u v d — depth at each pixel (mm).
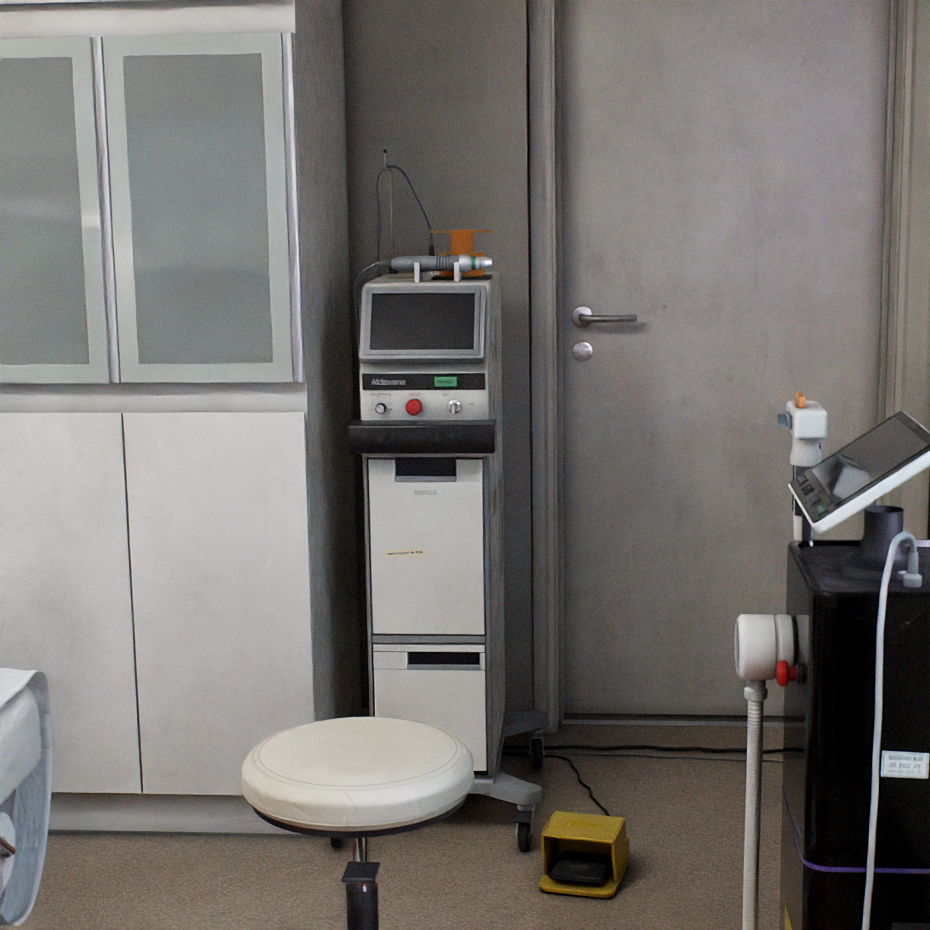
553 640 4054
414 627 3382
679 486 4090
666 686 4186
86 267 3243
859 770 2138
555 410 3956
